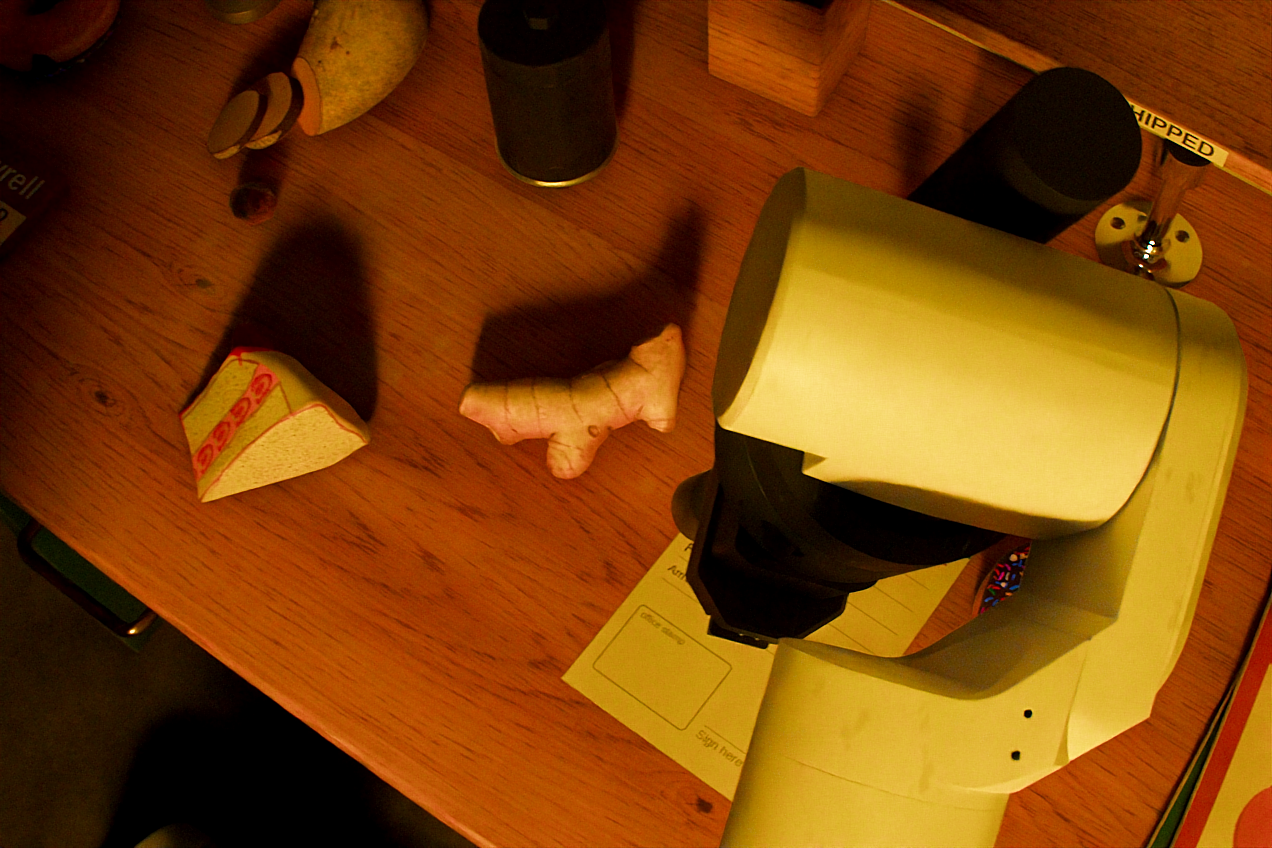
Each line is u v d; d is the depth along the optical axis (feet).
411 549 2.814
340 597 2.776
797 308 1.093
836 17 3.021
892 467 1.176
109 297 3.103
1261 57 2.439
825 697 1.134
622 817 2.569
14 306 3.107
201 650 5.385
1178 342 1.143
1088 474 1.142
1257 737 2.524
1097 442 1.127
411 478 2.880
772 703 1.183
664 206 3.139
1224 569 2.718
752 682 2.664
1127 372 1.120
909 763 1.105
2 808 5.134
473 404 2.839
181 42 3.422
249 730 5.241
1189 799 2.499
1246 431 2.845
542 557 2.795
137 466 2.918
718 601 1.738
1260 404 2.870
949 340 1.104
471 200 3.168
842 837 1.109
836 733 1.123
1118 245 3.039
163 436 2.946
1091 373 1.116
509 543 2.811
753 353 1.119
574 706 2.663
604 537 2.808
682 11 3.385
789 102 3.225
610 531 2.813
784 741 1.154
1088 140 1.152
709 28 3.162
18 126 3.336
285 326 3.048
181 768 5.185
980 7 2.505
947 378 1.109
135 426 2.959
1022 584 1.326
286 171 3.229
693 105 3.258
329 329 3.040
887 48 3.312
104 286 3.117
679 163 3.188
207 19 3.450
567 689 2.678
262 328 3.049
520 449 2.898
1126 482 1.143
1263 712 2.544
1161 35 2.466
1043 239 1.247
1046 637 1.174
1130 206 3.083
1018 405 1.116
